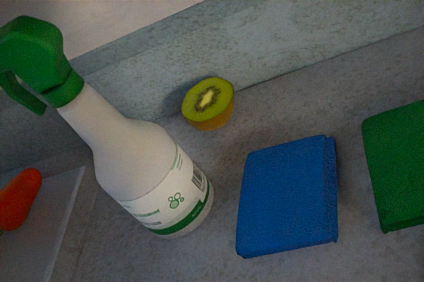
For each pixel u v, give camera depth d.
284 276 0.404
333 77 0.516
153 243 0.496
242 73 0.564
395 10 0.493
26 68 0.375
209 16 0.509
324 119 0.486
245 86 0.577
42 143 0.677
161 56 0.556
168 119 0.610
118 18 0.525
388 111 0.433
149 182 0.433
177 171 0.448
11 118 0.647
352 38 0.520
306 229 0.399
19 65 0.373
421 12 0.493
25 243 0.595
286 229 0.408
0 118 0.649
